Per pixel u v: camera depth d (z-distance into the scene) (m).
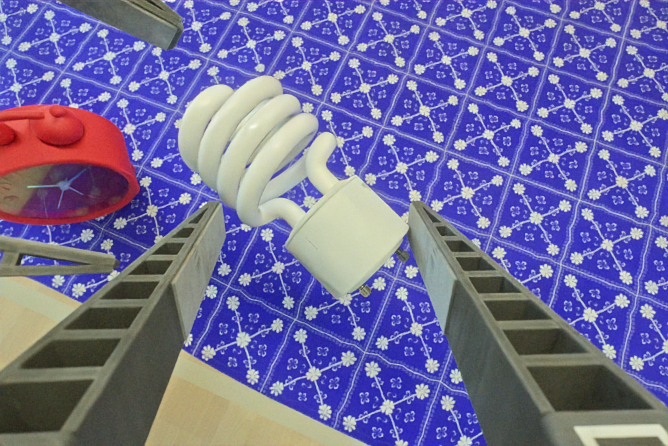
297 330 0.319
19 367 0.079
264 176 0.146
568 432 0.068
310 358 0.313
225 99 0.155
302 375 0.309
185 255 0.121
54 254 0.108
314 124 0.161
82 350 0.088
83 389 0.077
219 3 0.416
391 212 0.161
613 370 0.081
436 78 0.387
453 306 0.117
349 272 0.149
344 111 0.377
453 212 0.347
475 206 0.348
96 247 0.341
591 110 0.375
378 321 0.321
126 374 0.083
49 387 0.076
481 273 0.115
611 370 0.081
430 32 0.403
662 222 0.343
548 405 0.072
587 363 0.083
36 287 0.333
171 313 0.108
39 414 0.080
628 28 0.401
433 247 0.134
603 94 0.380
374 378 0.308
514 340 0.094
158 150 0.367
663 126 0.369
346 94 0.383
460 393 0.305
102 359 0.089
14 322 0.325
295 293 0.328
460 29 0.404
